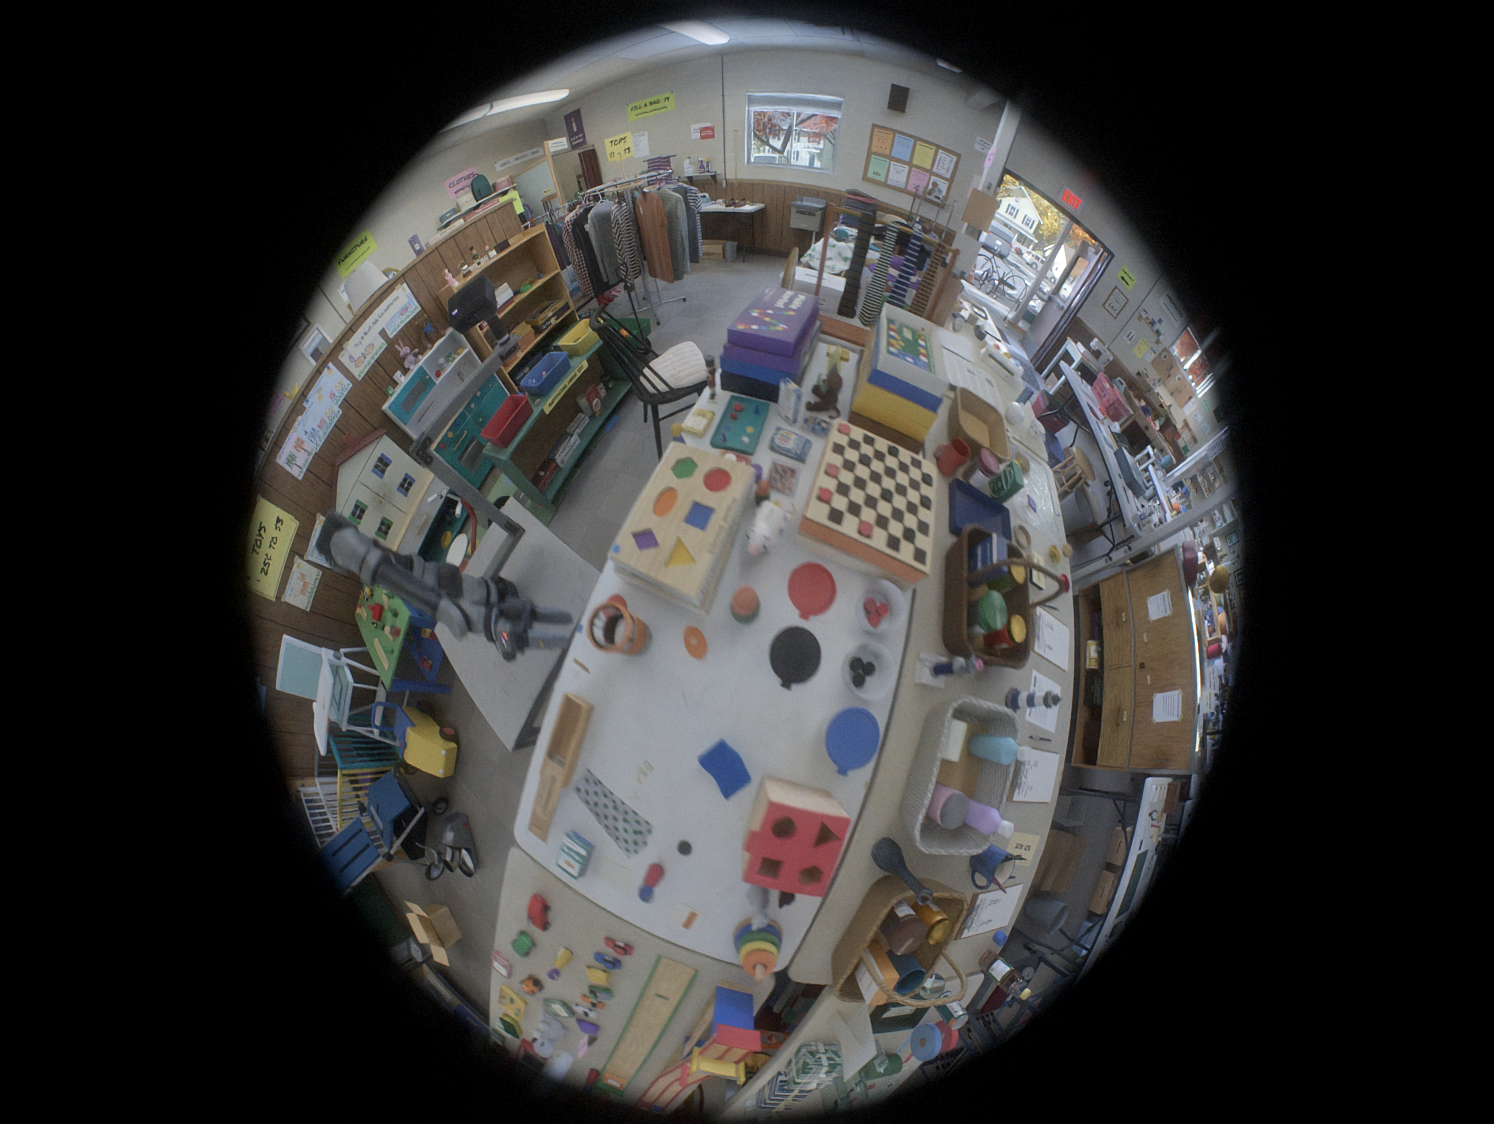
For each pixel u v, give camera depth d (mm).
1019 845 390
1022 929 593
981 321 1252
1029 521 710
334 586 668
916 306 749
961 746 461
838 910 395
